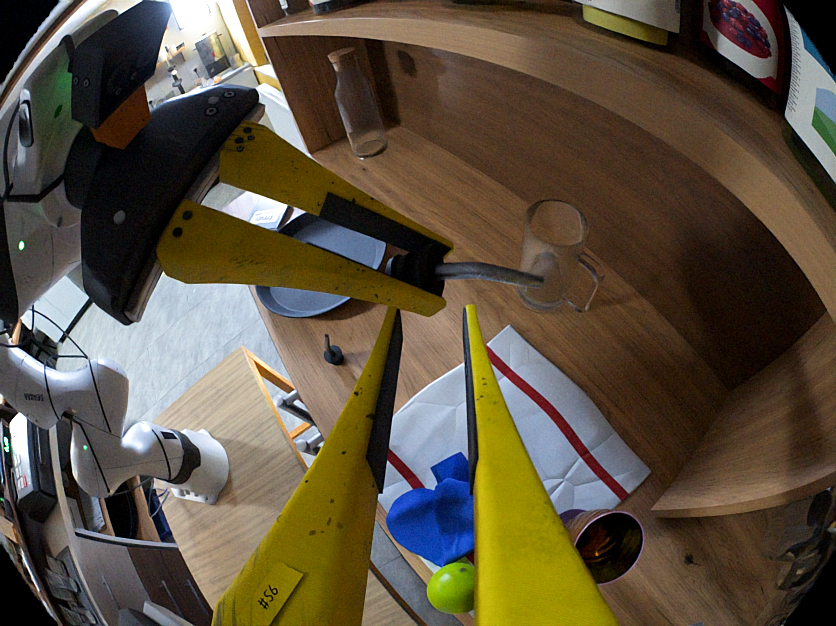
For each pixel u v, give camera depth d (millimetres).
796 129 58
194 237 110
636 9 107
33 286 107
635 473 352
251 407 702
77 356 357
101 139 80
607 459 372
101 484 294
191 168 116
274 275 133
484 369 100
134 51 55
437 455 416
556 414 417
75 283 1939
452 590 272
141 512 860
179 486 532
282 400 572
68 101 56
